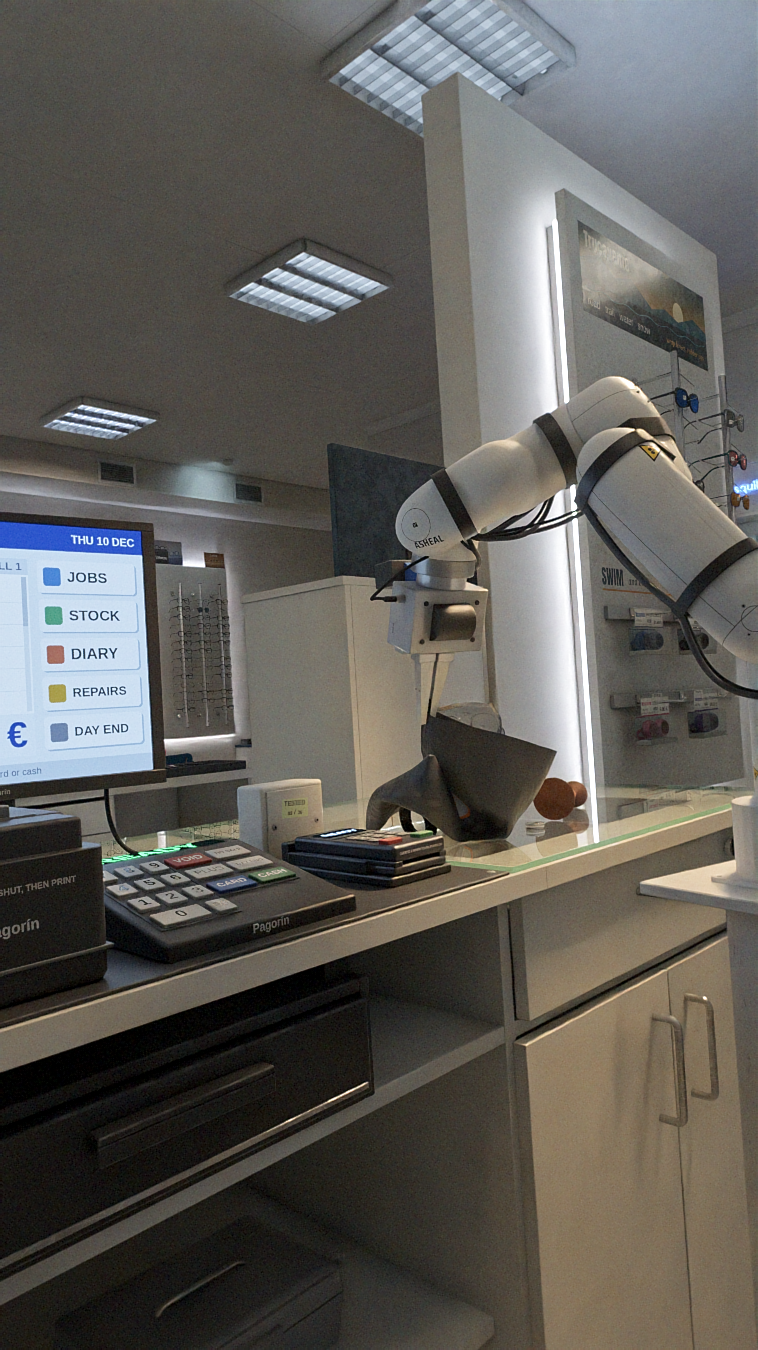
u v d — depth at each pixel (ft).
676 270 9.114
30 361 17.785
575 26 9.650
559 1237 3.239
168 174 11.871
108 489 24.591
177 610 27.373
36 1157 1.927
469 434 7.179
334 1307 3.140
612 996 3.621
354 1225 3.748
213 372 18.941
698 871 3.048
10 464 22.336
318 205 12.823
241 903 2.524
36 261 13.920
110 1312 2.986
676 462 2.948
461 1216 3.346
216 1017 2.410
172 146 11.288
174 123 10.849
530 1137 3.168
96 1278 3.610
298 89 10.379
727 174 12.655
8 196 12.153
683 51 10.131
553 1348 3.171
